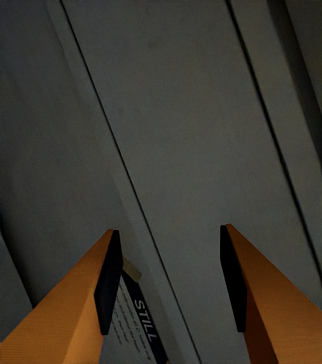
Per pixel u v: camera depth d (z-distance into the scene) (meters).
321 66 0.180
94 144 0.316
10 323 0.451
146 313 0.345
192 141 0.195
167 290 0.249
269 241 0.183
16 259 0.514
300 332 0.061
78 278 0.083
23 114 0.377
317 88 0.184
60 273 0.439
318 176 0.157
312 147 0.155
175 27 0.179
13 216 0.474
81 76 0.236
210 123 0.184
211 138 0.186
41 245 0.448
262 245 0.187
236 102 0.171
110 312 0.090
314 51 0.180
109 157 0.244
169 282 0.247
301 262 0.175
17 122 0.390
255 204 0.182
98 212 0.345
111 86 0.221
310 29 0.178
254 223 0.186
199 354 0.249
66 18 0.228
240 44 0.161
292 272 0.180
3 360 0.060
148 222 0.239
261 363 0.067
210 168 0.193
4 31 0.351
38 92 0.346
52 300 0.075
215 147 0.186
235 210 0.191
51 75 0.325
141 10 0.189
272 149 0.166
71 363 0.062
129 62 0.206
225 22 0.162
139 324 0.359
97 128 0.242
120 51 0.207
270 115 0.162
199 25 0.170
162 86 0.196
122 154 0.234
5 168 0.444
